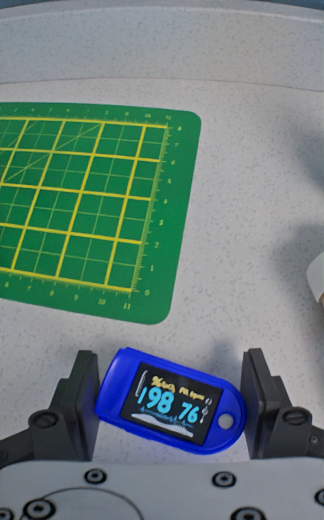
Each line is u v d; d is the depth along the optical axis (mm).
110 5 217
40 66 261
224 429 151
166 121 249
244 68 251
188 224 223
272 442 117
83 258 215
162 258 213
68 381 148
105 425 184
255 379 149
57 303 206
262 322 200
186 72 260
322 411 180
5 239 222
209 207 226
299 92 259
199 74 261
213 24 221
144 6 215
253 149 241
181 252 217
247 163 237
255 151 240
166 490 91
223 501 86
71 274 212
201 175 235
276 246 215
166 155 238
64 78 272
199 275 211
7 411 188
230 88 262
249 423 151
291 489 89
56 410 143
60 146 246
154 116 251
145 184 231
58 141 248
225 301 205
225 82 264
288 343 195
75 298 207
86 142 246
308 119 249
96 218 224
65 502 87
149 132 246
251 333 198
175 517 82
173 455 177
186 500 87
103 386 161
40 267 215
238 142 243
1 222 227
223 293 207
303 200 225
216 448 150
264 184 230
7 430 184
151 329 201
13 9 226
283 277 208
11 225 226
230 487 91
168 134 245
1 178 239
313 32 214
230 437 150
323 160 236
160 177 232
